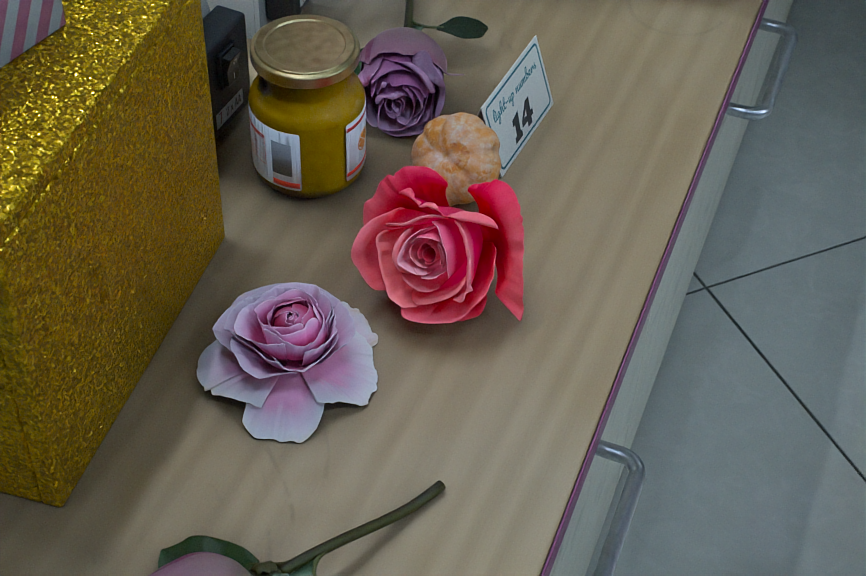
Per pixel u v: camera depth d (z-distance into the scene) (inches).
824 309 59.79
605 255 35.59
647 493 52.88
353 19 42.42
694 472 53.62
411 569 28.99
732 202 64.36
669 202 37.04
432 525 29.75
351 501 30.13
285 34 34.89
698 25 42.61
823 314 59.58
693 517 52.18
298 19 35.28
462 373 32.72
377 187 37.17
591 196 37.13
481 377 32.65
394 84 37.42
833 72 71.34
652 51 41.65
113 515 29.74
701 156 38.46
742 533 51.75
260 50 34.34
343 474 30.62
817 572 50.69
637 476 35.52
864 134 67.97
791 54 48.27
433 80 37.57
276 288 32.27
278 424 31.29
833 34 73.60
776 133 67.88
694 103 39.98
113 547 29.20
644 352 44.65
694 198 46.41
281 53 34.34
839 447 54.72
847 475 53.73
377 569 28.97
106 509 29.85
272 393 31.65
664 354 57.77
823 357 57.88
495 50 41.51
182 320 33.67
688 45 41.90
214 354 32.44
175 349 33.02
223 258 35.17
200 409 31.78
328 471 30.66
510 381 32.59
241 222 36.10
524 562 29.18
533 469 30.84
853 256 62.08
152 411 31.71
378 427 31.55
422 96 37.88
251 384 31.58
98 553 29.09
